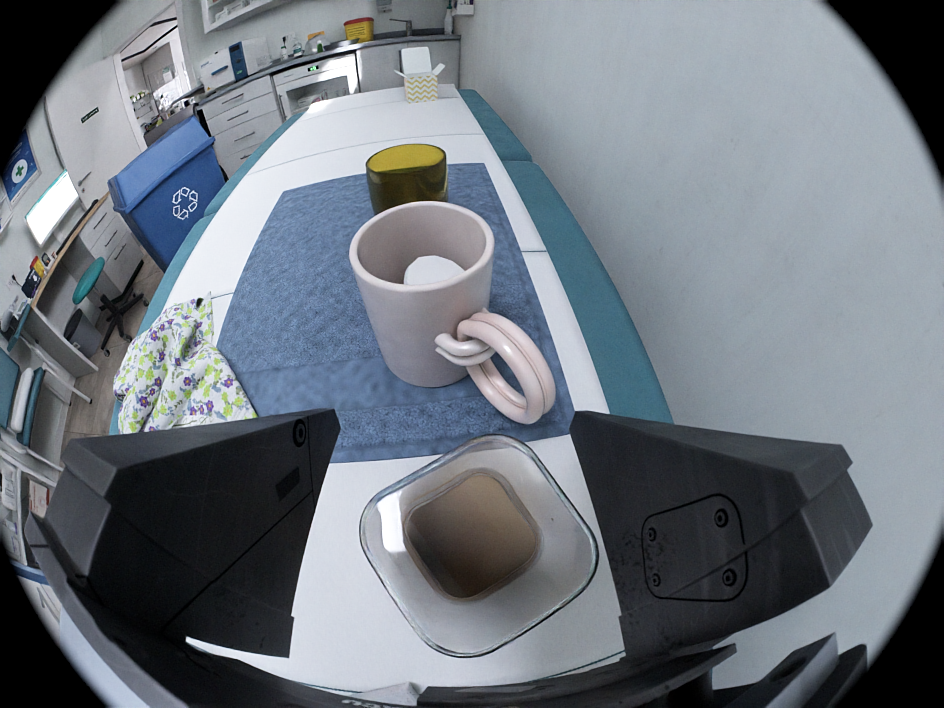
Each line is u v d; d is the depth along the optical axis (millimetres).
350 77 1197
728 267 201
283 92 1134
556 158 496
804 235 112
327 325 248
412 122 527
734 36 73
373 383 223
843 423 92
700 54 122
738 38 71
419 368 196
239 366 224
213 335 244
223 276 286
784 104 76
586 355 246
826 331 108
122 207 523
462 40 1058
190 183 776
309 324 248
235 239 323
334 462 193
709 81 134
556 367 235
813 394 123
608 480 81
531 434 208
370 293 146
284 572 57
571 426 115
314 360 230
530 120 565
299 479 75
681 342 283
